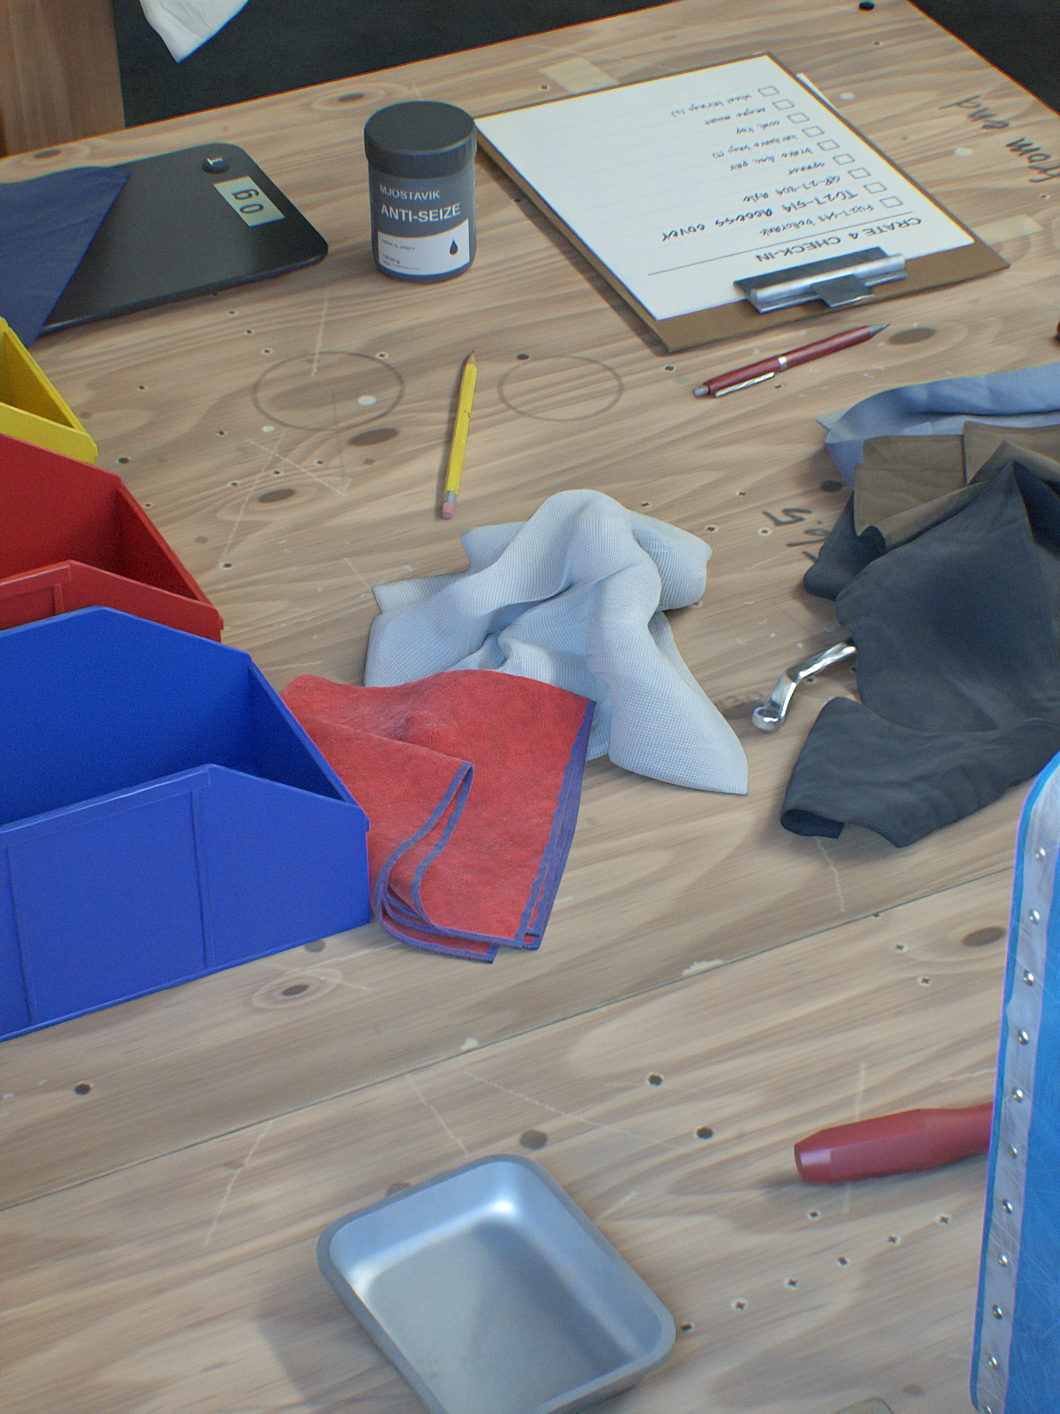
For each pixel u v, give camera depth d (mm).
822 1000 1611
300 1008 1612
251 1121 1553
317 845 1617
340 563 1900
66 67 2457
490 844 1694
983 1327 1349
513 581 1798
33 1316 1461
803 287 2098
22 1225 1503
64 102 2471
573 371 2056
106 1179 1525
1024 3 3991
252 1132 1547
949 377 2045
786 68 2348
